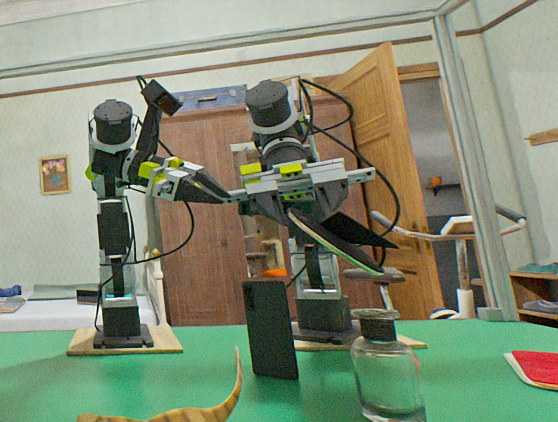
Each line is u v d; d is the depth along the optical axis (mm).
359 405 565
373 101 3088
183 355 852
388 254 3082
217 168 3371
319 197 610
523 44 3275
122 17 4310
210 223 3329
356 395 598
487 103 3555
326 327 892
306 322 923
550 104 3116
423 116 5021
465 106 1029
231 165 3355
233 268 3252
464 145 1019
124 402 628
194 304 3277
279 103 660
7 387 728
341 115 3236
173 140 3469
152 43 4211
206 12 4141
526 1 3207
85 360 861
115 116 668
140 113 4143
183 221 3373
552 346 758
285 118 682
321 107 3273
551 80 3092
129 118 669
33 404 643
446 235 1570
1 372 817
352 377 669
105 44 4309
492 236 987
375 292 3040
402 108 2828
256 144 760
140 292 3281
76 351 906
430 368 687
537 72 3189
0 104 4458
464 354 745
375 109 3073
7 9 4479
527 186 3355
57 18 4454
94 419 356
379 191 3121
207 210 3346
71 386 712
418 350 785
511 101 3420
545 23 3096
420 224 2720
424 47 3707
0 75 1264
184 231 3361
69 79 4340
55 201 4203
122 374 758
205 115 3448
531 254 3359
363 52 3803
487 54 3596
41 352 947
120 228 991
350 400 583
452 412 527
